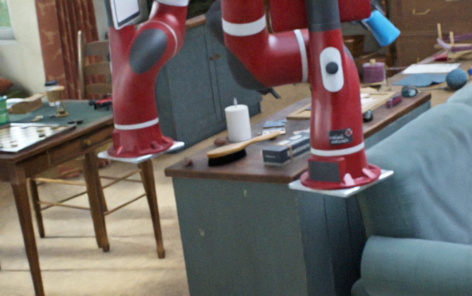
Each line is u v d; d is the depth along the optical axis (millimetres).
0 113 4566
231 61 2712
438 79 4153
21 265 4996
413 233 2917
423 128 3144
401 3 7261
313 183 2728
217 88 6883
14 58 6618
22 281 4790
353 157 2702
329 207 3075
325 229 3061
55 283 4712
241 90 7125
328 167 2700
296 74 2720
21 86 6657
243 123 3307
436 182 3012
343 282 3164
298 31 2740
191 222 3148
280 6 2664
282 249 2994
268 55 2693
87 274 4767
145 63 3194
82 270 4825
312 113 2717
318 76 2674
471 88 3518
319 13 2628
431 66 4414
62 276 4784
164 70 6446
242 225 3047
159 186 5957
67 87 6240
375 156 2928
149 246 5018
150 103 3267
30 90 6624
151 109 3277
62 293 4585
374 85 4030
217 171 3029
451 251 2812
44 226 5525
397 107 3482
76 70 6294
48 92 4818
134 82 3210
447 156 3096
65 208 5785
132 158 3245
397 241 2904
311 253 2999
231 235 3079
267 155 3011
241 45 2667
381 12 3283
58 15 6120
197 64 6702
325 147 2696
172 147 3316
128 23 3236
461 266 2766
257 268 3063
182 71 6575
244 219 3036
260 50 2683
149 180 4725
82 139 4348
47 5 6045
